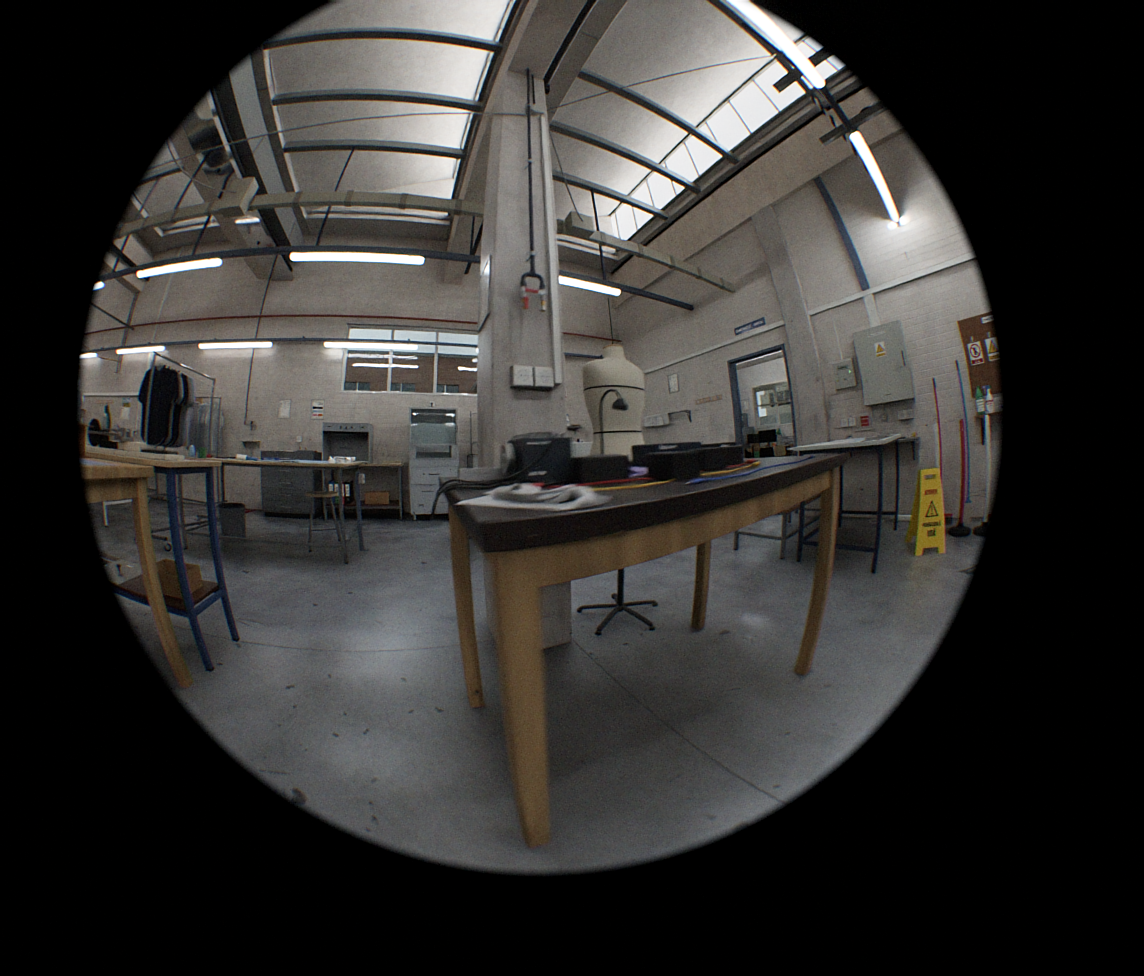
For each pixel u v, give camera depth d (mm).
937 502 1007
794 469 590
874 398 2012
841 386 2441
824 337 2648
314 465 2158
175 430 1736
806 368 2835
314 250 2629
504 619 341
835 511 753
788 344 3114
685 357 4776
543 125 1603
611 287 3963
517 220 1444
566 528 361
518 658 338
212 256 2105
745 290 3651
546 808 296
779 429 6491
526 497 448
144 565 432
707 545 1275
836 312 2467
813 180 2296
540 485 602
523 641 345
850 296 2249
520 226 1446
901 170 1217
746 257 3556
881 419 2026
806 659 682
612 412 1517
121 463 447
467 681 822
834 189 2108
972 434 1049
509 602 347
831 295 2494
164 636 400
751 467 739
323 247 2671
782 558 1808
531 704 332
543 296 1351
